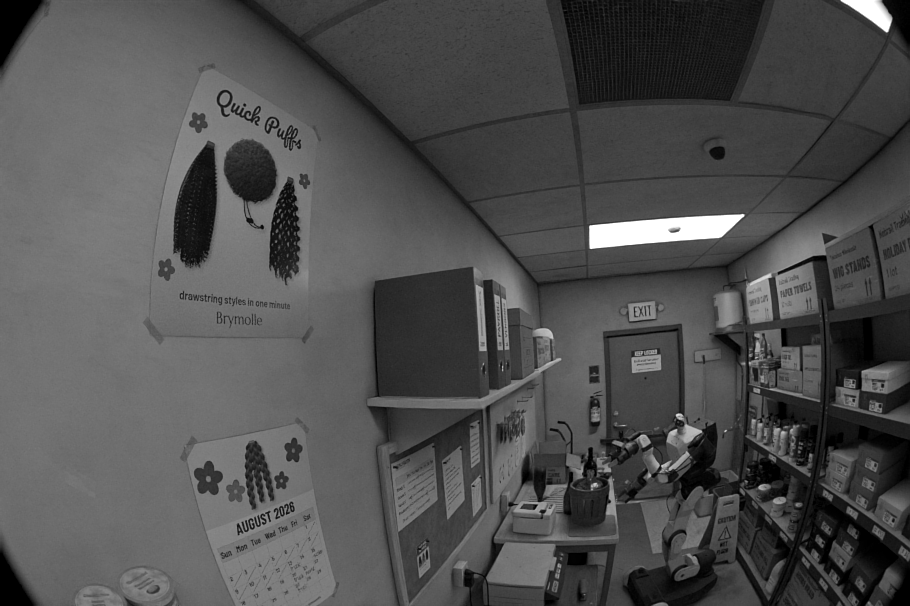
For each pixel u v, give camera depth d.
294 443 0.598
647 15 0.534
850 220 0.975
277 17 0.507
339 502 0.684
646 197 1.654
